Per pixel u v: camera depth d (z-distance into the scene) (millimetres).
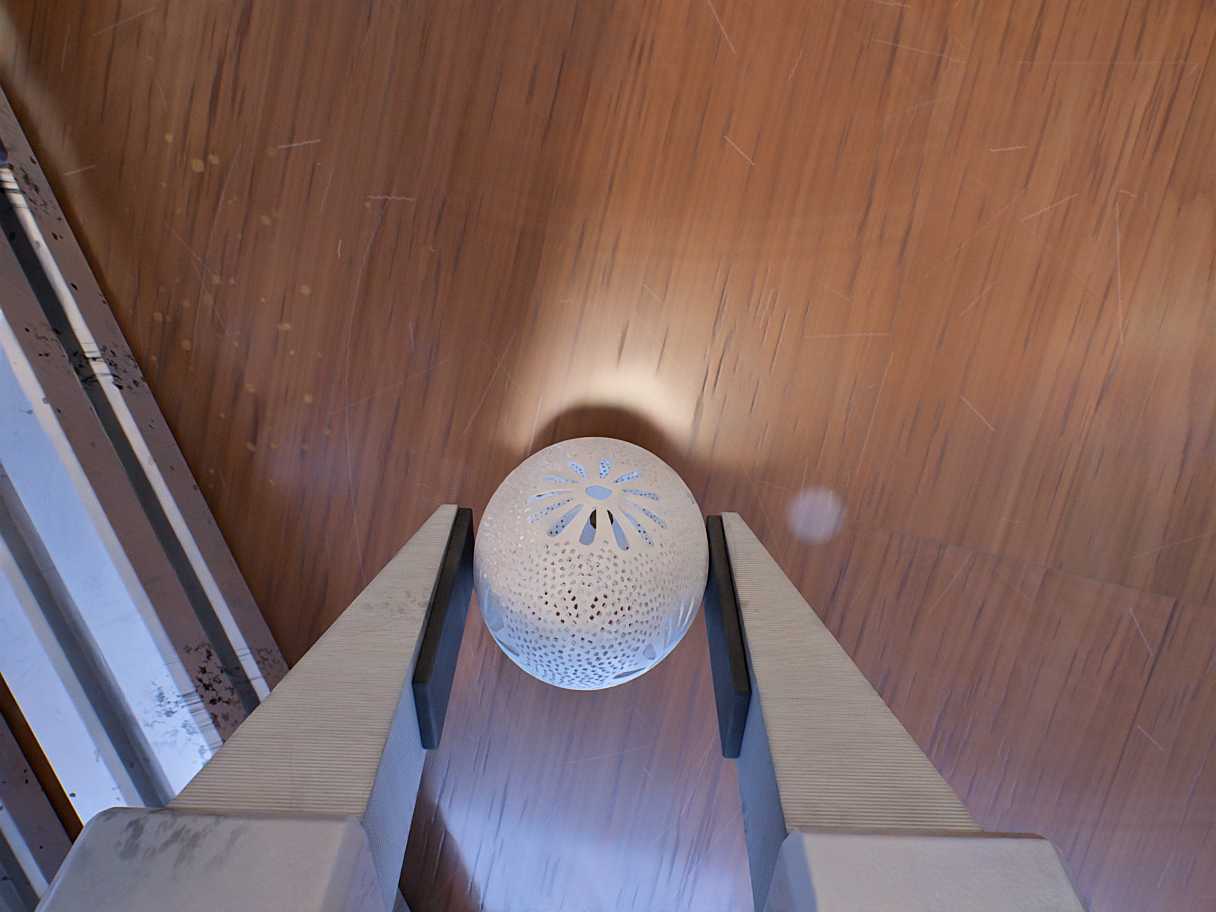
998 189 141
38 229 140
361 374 152
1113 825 156
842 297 145
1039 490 148
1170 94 137
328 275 150
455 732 160
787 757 77
